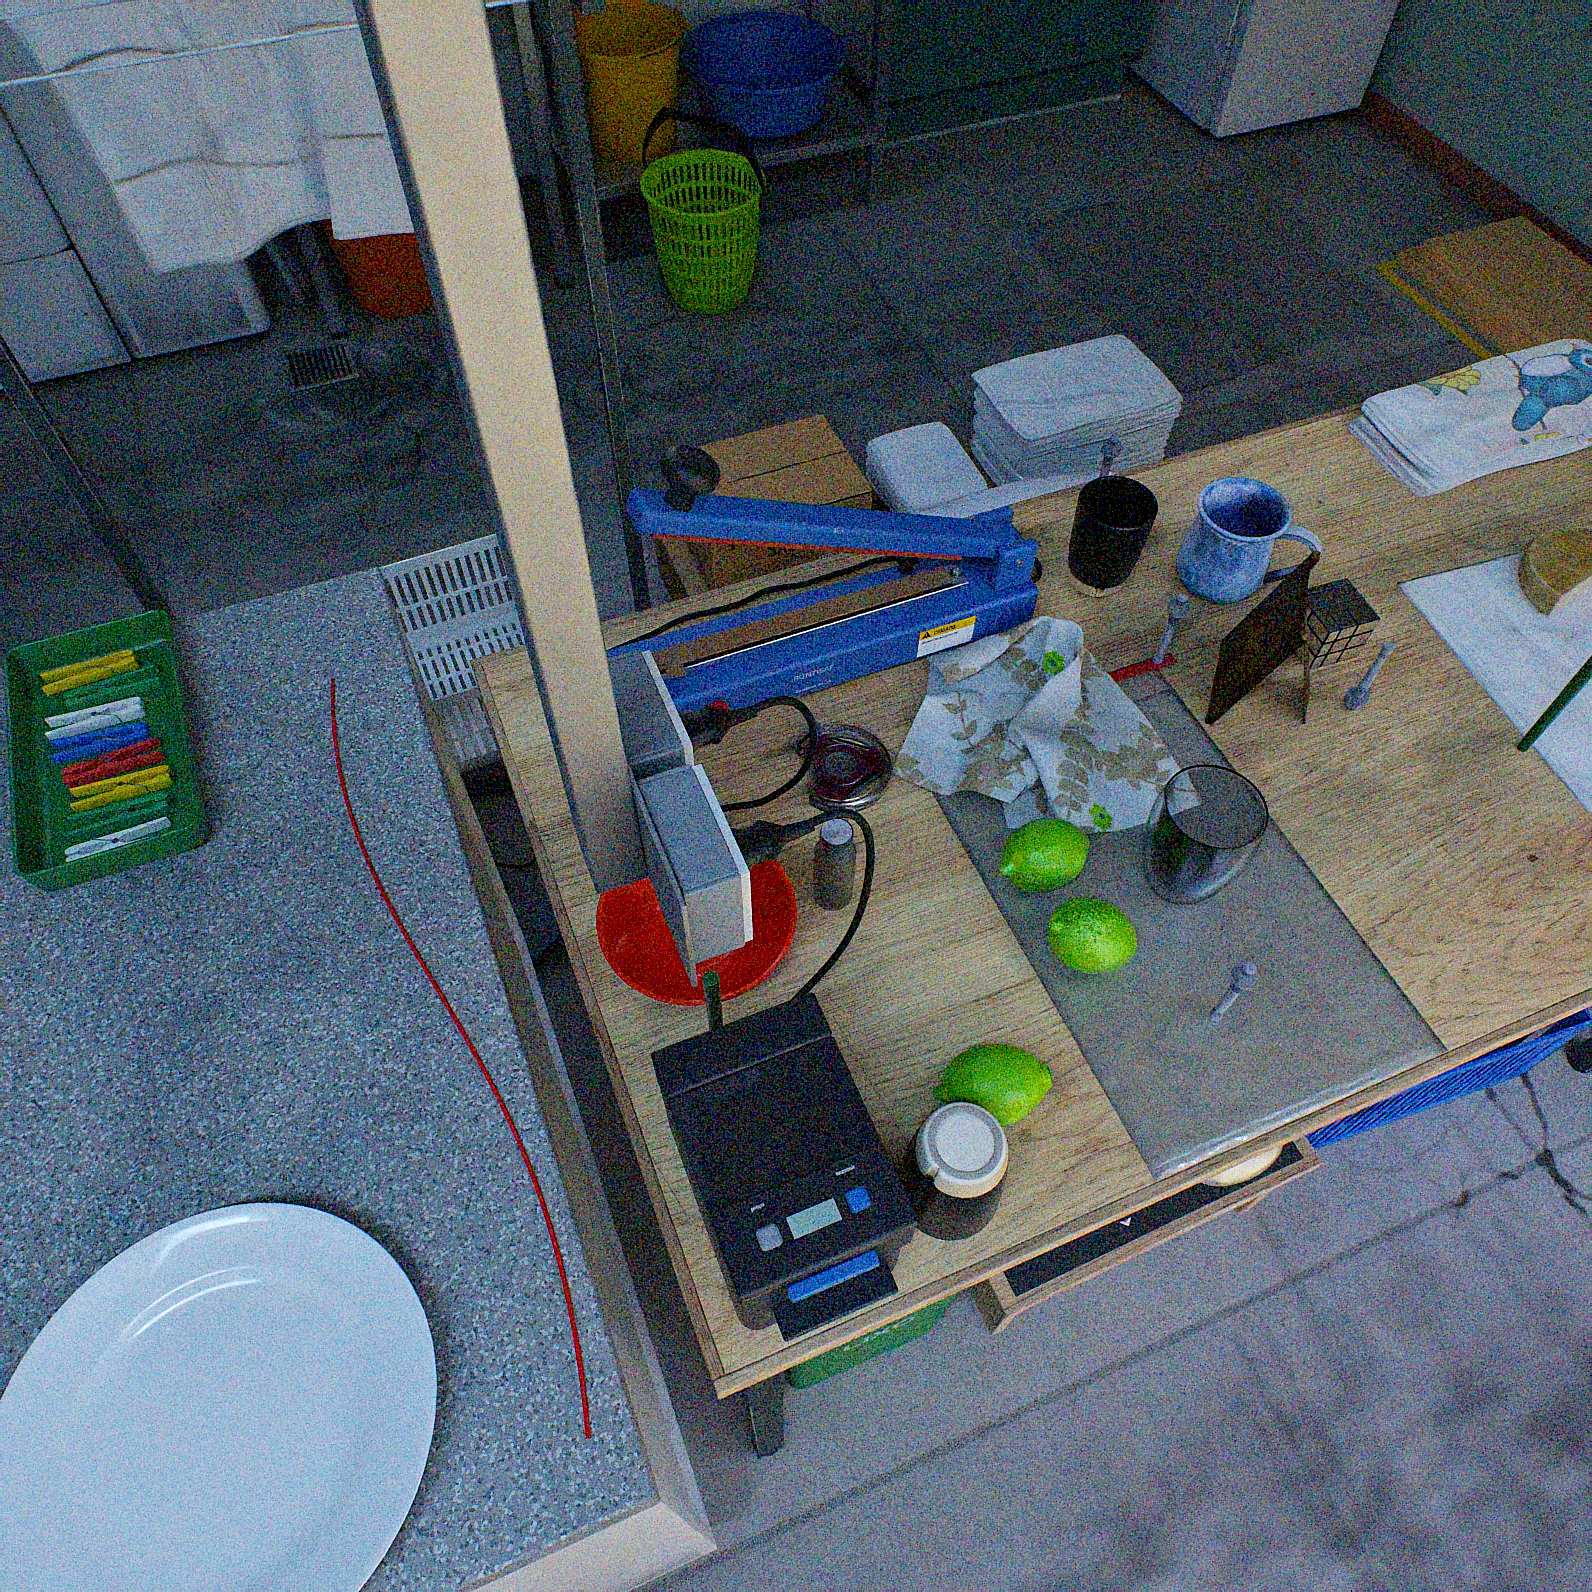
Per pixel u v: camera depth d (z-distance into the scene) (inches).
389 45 14.04
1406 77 126.95
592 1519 26.36
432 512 95.51
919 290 113.53
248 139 57.05
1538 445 52.29
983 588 44.88
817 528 39.04
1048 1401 59.64
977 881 40.27
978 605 44.40
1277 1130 35.52
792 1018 31.98
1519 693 45.04
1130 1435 58.83
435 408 102.84
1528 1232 64.57
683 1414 59.13
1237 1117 35.73
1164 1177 34.69
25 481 97.04
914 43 118.72
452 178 15.49
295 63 54.84
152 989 33.44
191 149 54.92
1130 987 38.11
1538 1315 62.19
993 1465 58.03
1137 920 39.49
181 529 94.09
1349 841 41.35
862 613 43.66
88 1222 29.84
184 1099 31.66
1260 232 119.85
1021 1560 55.83
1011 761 42.03
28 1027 32.76
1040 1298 54.36
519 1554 25.98
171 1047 32.48
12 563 91.78
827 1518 56.70
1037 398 85.46
